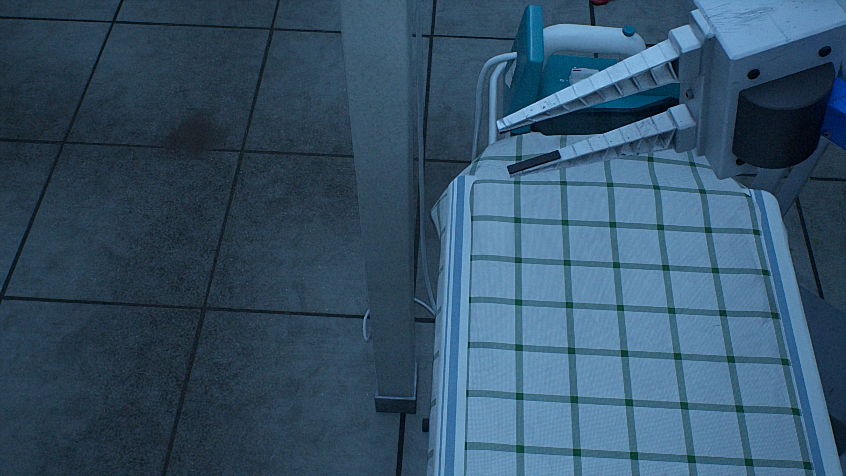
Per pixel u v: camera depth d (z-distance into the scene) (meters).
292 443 1.637
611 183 0.887
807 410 0.747
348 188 2.006
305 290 1.839
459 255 0.842
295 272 1.866
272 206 1.970
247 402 1.686
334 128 2.118
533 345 0.782
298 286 1.845
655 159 0.917
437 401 0.756
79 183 2.011
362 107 0.952
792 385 0.760
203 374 1.722
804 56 0.416
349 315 1.806
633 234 0.857
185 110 2.152
